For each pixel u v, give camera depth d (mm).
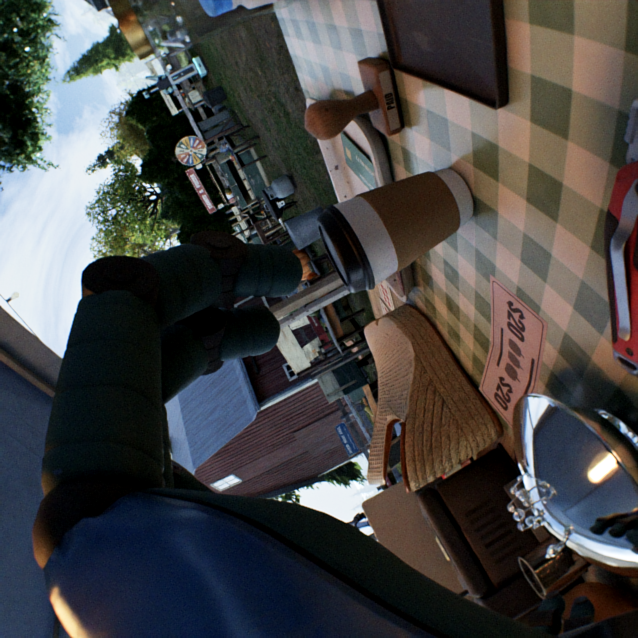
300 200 6258
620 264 135
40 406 1773
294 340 4947
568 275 207
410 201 255
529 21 135
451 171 267
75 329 61
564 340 240
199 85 9967
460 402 449
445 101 233
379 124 307
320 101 279
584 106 137
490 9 142
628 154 117
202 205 15824
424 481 427
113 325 62
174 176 14483
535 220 213
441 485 452
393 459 1234
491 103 185
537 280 241
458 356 469
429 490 453
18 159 8184
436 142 273
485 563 380
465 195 263
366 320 6039
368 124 352
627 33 97
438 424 442
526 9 132
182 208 15873
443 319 458
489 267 295
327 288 3140
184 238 16719
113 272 74
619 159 134
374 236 251
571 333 229
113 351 58
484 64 176
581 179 162
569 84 137
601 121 133
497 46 155
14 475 1493
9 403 1577
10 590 1247
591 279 189
